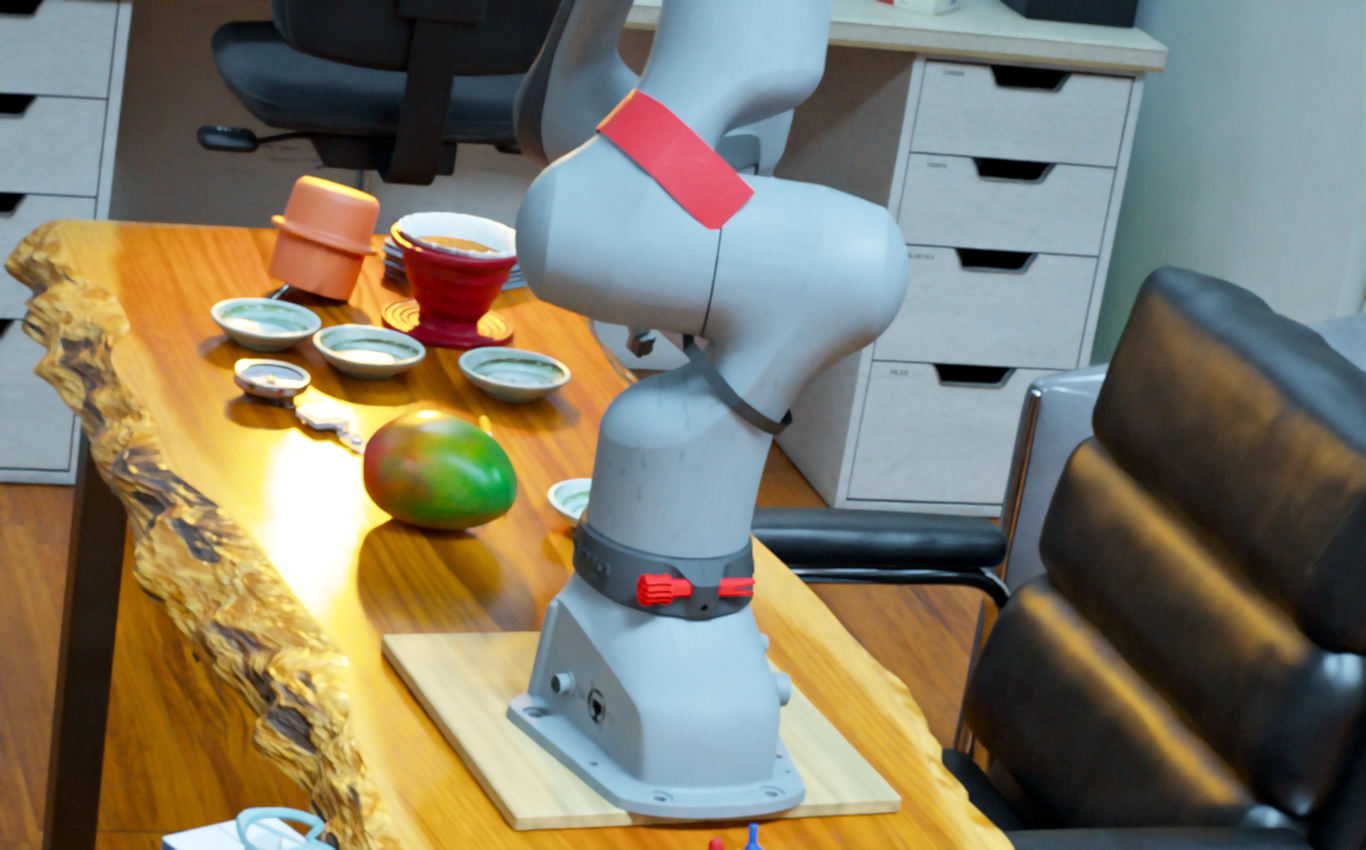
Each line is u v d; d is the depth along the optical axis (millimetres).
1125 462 2952
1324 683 2641
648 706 2280
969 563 3107
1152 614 2855
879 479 5048
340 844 2248
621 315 2272
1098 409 2995
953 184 4904
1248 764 2683
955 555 3097
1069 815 2895
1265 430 2748
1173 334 2909
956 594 4827
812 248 2249
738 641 2324
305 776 2364
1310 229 4854
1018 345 5030
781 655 2579
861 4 4823
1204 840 2565
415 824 2233
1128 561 2910
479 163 5322
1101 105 4923
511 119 4435
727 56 2240
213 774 3964
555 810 2255
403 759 2319
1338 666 2642
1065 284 5014
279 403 2914
